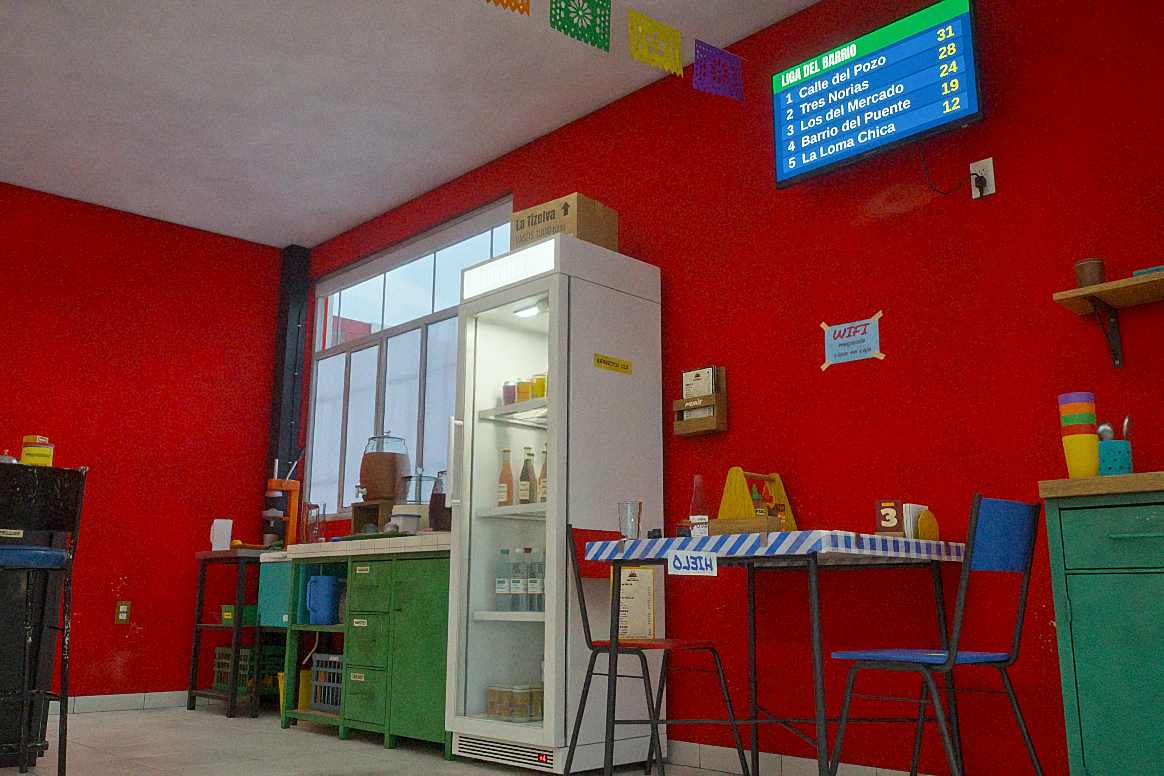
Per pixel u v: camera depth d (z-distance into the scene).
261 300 6.001
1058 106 2.894
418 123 4.515
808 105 3.381
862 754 3.026
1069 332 2.774
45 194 5.299
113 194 5.326
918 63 3.098
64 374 5.219
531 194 4.626
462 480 3.700
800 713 3.201
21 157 4.882
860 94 3.236
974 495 2.255
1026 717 2.701
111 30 3.785
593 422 3.487
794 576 3.294
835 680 3.129
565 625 3.268
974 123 2.955
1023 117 2.965
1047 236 2.859
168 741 4.044
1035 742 2.675
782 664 3.276
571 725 3.206
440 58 3.971
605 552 2.797
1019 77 2.993
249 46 3.890
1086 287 2.564
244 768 3.411
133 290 5.518
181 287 5.696
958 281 3.035
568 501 3.356
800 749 3.181
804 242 3.469
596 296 3.596
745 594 3.424
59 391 5.190
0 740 3.370
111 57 3.974
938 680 2.892
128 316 5.478
